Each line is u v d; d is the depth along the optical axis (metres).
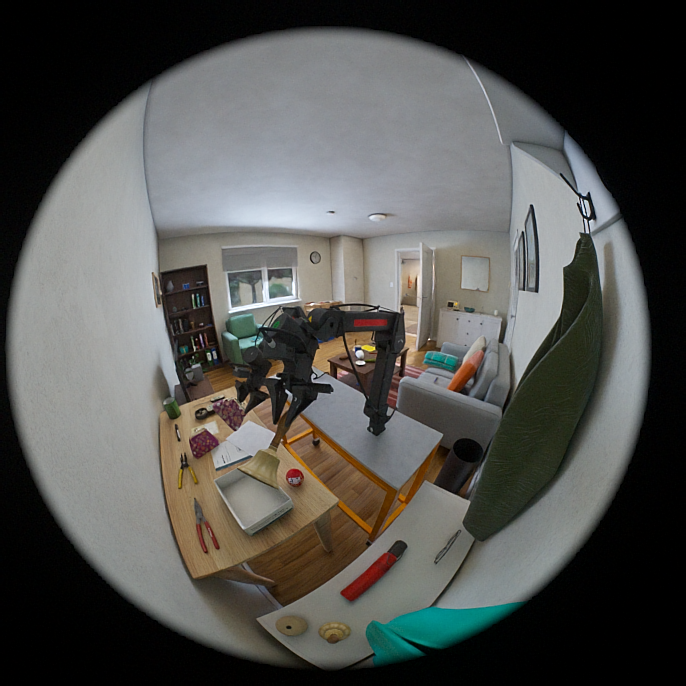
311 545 0.743
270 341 0.316
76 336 0.188
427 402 1.256
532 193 0.386
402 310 6.644
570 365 0.147
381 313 0.516
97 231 0.237
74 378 0.161
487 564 0.135
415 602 0.154
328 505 0.438
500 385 0.920
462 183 1.190
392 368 0.600
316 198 2.012
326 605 0.190
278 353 0.322
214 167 0.944
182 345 2.826
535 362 0.249
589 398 0.115
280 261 3.749
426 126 0.562
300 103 0.459
